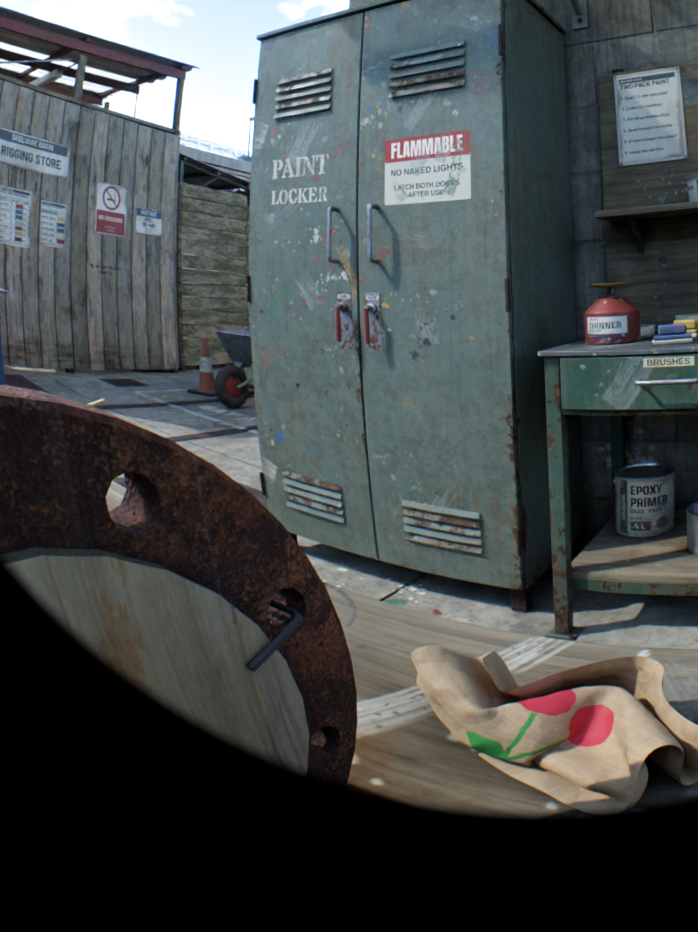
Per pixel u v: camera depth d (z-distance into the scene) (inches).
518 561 58.04
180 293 231.55
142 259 212.46
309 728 4.63
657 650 11.89
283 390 74.15
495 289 66.63
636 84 86.78
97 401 66.55
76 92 193.23
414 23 78.28
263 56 87.79
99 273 190.97
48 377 150.15
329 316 73.74
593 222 86.70
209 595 4.33
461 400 65.09
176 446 4.95
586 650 12.27
